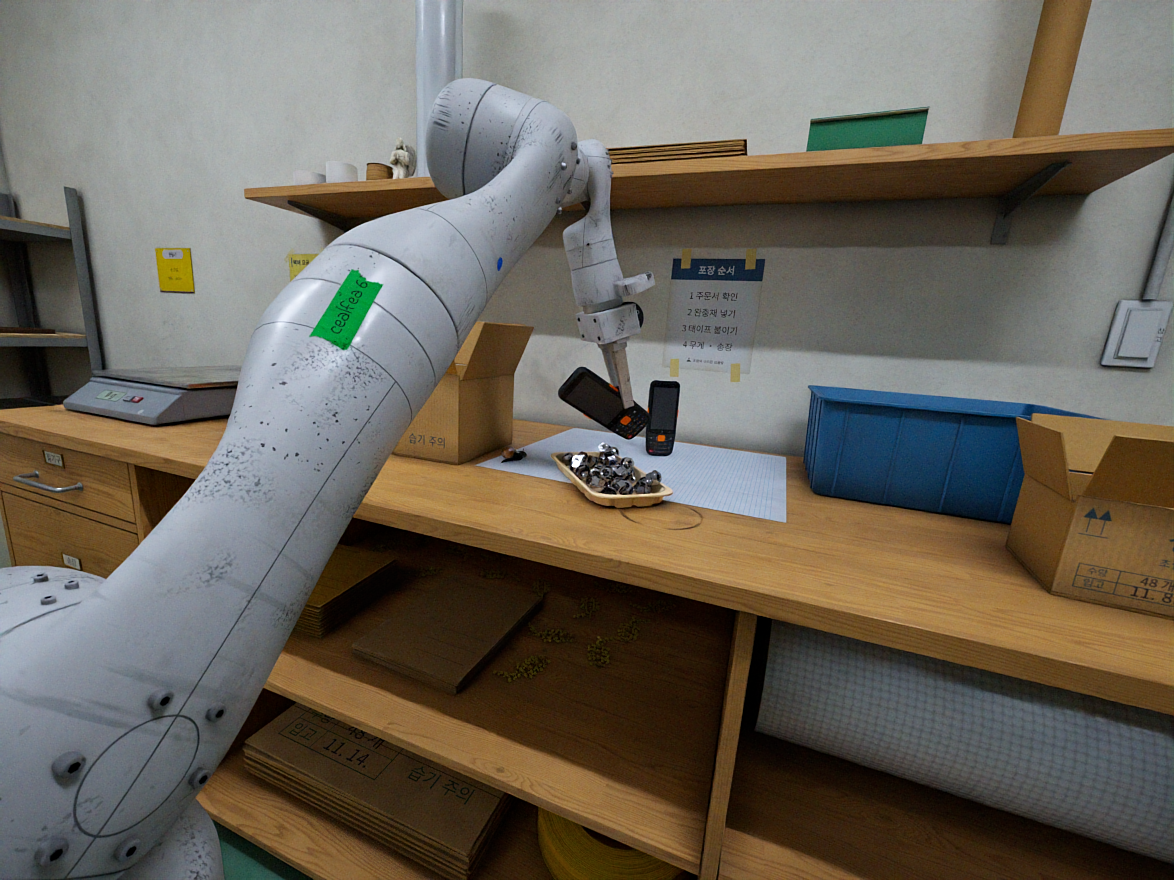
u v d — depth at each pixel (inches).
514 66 49.17
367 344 9.22
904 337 41.31
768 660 28.74
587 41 46.24
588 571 22.63
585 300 27.84
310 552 8.33
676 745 31.23
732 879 23.66
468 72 51.03
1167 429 23.74
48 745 5.41
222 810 40.59
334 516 8.77
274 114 61.14
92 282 80.92
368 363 9.18
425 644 38.12
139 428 40.38
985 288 38.77
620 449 43.50
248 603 7.29
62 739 5.50
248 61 61.13
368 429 9.17
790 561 22.86
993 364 39.45
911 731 26.16
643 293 48.56
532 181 13.36
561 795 27.36
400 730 31.06
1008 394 39.44
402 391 9.84
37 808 5.33
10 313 87.05
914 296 40.55
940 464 30.40
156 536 6.58
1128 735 23.46
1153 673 16.10
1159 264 34.41
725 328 46.30
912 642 18.15
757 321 45.23
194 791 7.03
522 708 33.50
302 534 8.10
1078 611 19.87
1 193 83.28
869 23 38.44
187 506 6.89
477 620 41.69
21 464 41.60
